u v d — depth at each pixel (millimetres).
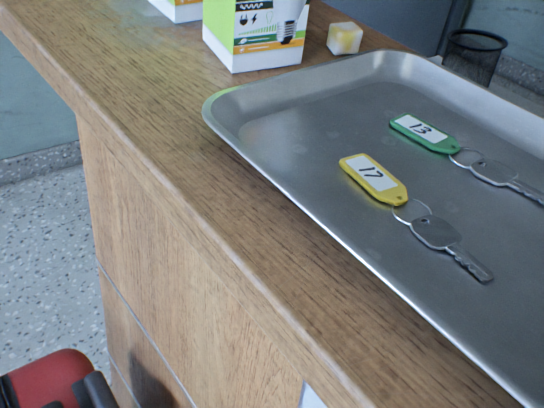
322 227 291
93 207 795
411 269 295
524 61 2682
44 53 448
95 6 522
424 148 385
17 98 1736
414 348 261
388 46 513
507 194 352
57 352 813
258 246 303
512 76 2735
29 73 1715
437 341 266
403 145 386
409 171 363
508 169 367
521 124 399
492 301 284
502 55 2746
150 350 794
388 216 327
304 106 415
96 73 430
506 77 2760
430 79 445
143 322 779
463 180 360
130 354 895
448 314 275
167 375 764
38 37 464
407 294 259
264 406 532
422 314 252
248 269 290
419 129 395
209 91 426
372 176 349
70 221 1757
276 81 408
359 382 245
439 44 2840
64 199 1832
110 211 736
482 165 370
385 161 369
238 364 551
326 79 431
